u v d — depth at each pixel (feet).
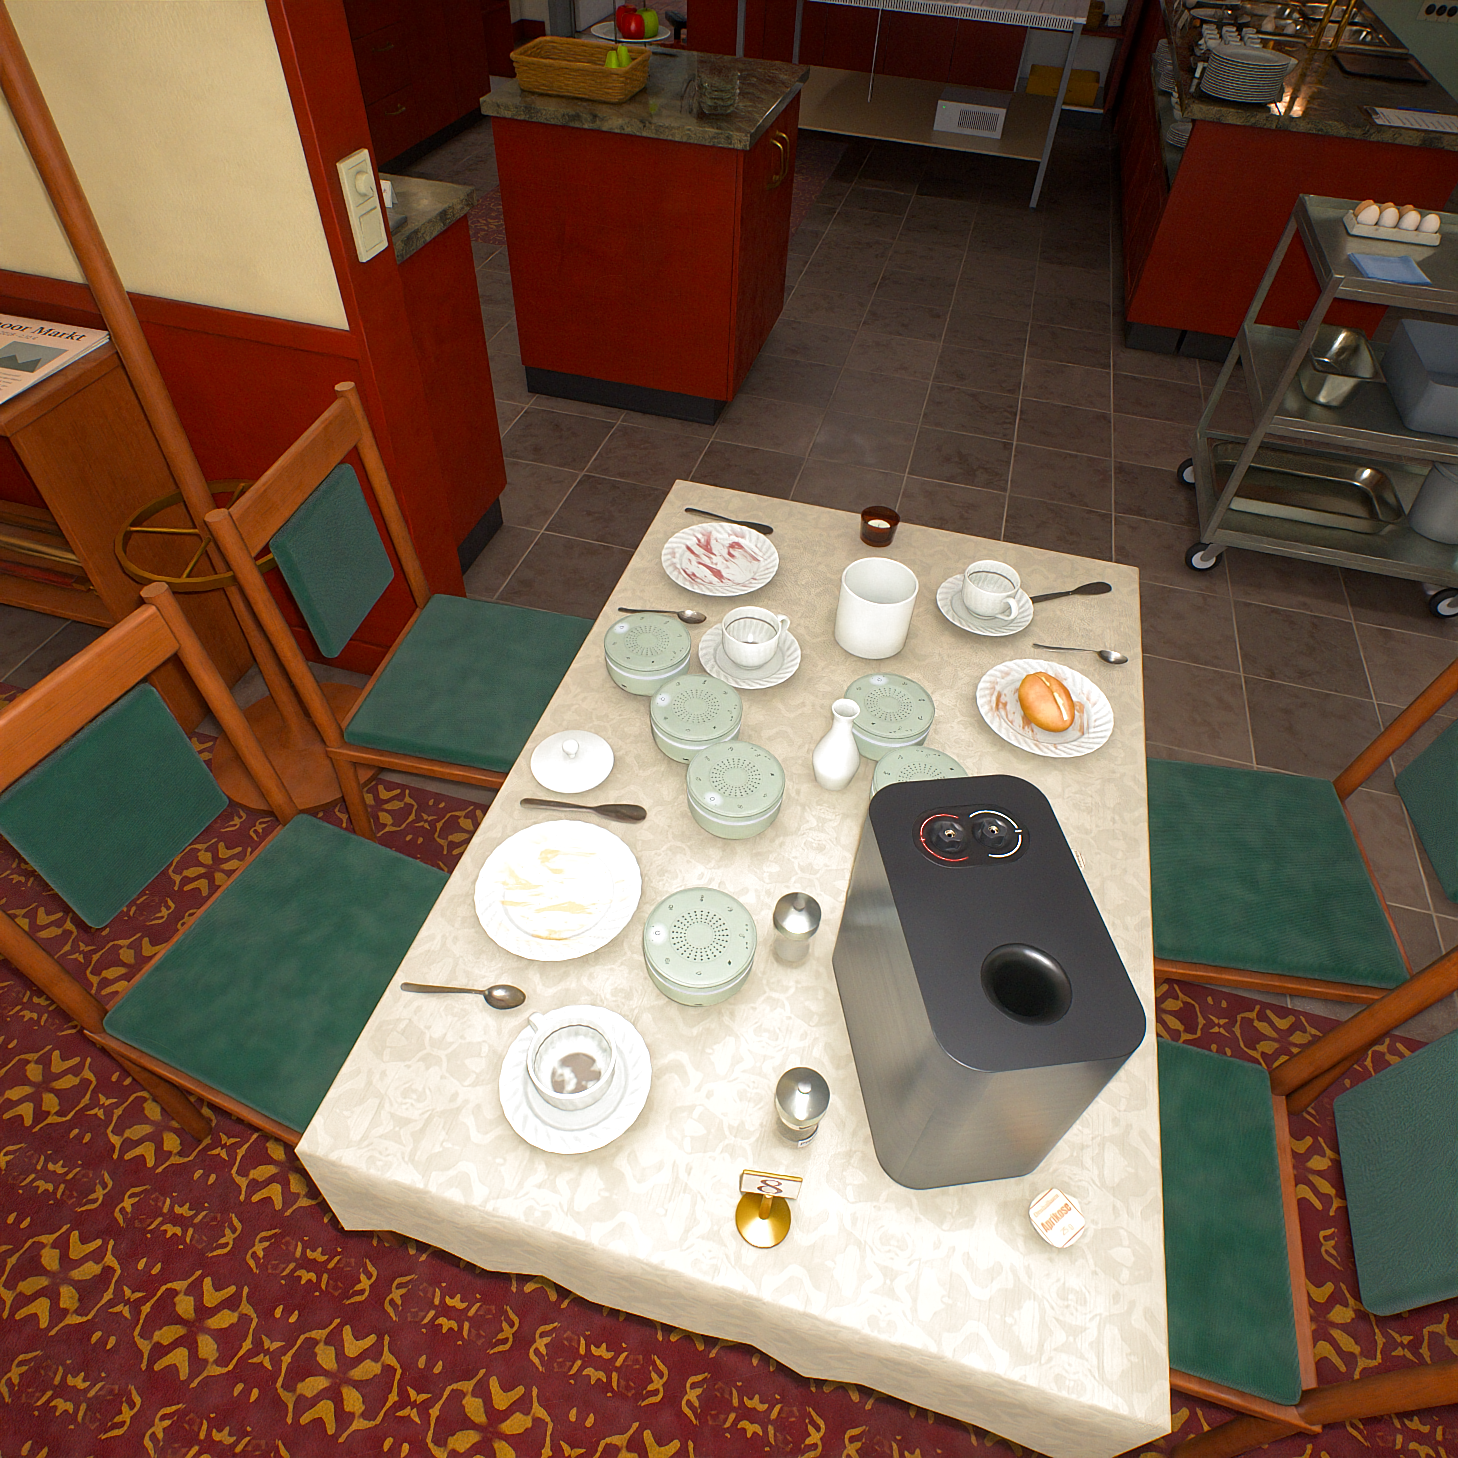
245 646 7.675
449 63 16.171
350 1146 2.953
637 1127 3.029
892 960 2.645
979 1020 2.359
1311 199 8.324
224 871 6.473
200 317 5.694
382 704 5.467
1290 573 9.302
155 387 5.037
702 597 4.831
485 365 8.221
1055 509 9.882
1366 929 4.720
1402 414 8.119
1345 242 7.787
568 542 9.140
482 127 17.607
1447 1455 4.555
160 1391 4.508
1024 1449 4.500
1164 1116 4.040
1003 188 16.562
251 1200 5.088
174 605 4.006
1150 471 10.467
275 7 4.361
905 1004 2.548
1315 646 8.571
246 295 5.560
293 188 5.013
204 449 6.531
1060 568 5.127
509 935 3.417
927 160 17.421
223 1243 4.943
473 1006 3.283
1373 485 9.372
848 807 3.949
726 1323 3.037
